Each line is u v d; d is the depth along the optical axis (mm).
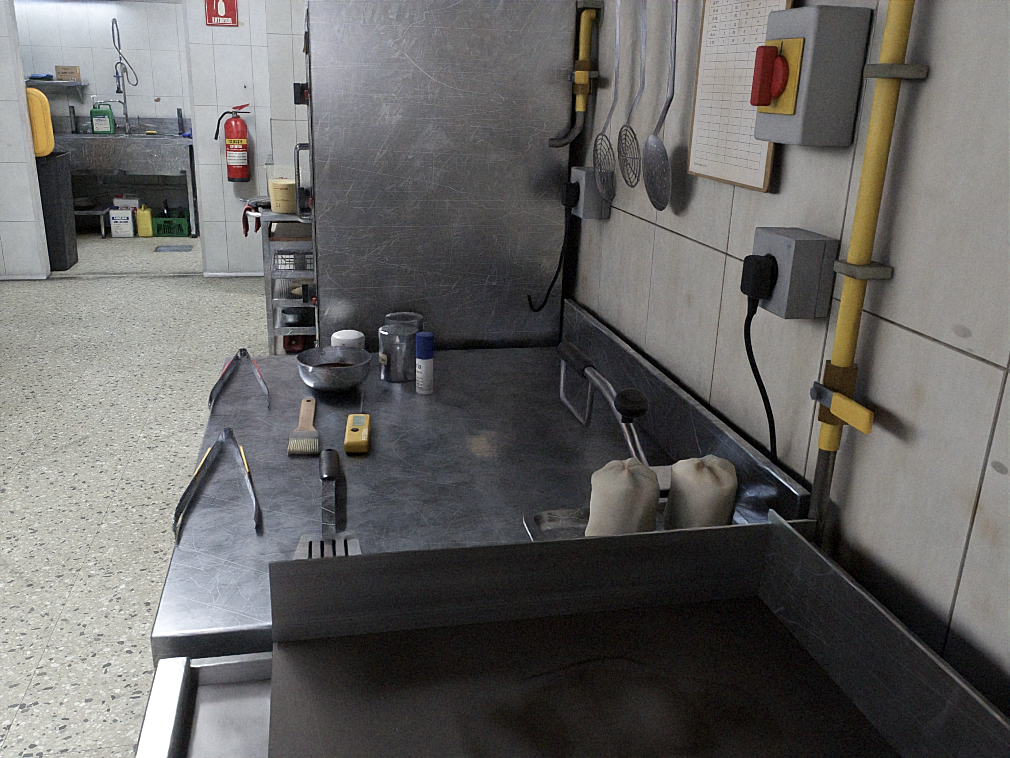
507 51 1624
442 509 1096
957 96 744
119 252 7211
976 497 742
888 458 852
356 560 819
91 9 7784
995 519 722
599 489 963
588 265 1737
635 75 1455
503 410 1434
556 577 871
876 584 879
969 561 752
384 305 1731
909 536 827
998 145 703
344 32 1556
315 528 1040
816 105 863
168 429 3660
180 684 778
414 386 1534
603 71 1606
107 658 2221
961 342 751
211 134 6164
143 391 4087
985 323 724
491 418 1398
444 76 1615
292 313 2982
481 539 1027
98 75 7962
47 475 3212
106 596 2483
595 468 1227
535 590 871
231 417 1370
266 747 746
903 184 815
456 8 1582
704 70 1163
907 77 773
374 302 1725
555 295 1798
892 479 848
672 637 855
